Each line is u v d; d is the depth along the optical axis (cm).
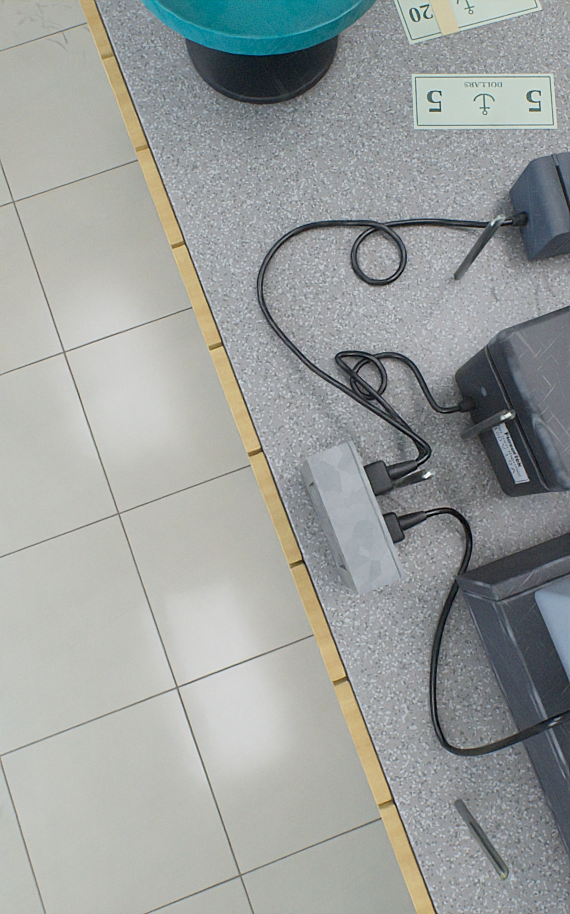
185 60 66.0
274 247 62.4
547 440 47.0
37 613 150.1
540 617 47.9
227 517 153.6
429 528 59.2
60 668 148.4
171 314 161.0
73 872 142.0
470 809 55.7
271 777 145.2
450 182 64.2
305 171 64.3
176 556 152.2
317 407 60.8
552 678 47.3
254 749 146.0
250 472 155.2
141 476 154.9
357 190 64.0
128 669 148.5
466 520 57.4
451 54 66.3
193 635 149.6
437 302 62.4
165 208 63.8
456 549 59.0
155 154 64.5
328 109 65.3
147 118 65.0
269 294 62.4
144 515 153.6
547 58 66.3
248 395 60.9
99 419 156.9
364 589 46.7
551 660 47.4
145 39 66.3
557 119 65.3
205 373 158.7
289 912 141.1
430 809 55.7
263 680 148.2
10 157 166.7
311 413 60.7
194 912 141.0
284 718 147.0
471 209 63.8
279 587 151.3
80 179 166.2
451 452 60.3
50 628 149.7
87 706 147.3
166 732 146.4
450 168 64.5
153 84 65.6
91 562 151.9
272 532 153.1
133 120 65.2
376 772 56.3
